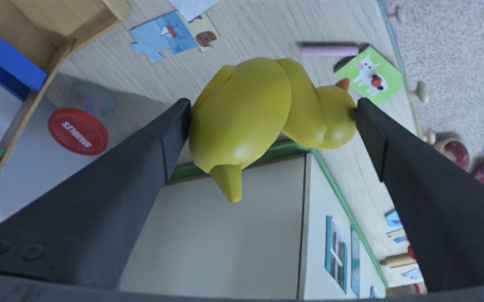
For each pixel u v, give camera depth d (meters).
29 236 0.075
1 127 0.498
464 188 0.086
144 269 0.557
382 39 0.408
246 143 0.146
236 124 0.144
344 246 0.599
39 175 0.542
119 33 0.452
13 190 0.497
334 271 0.543
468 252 0.066
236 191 0.150
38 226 0.078
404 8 1.194
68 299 0.050
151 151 0.120
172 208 0.608
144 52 0.469
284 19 0.410
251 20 0.417
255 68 0.154
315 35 0.419
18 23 0.421
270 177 0.551
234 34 0.434
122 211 0.094
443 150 1.518
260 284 0.455
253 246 0.494
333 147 0.172
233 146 0.146
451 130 1.569
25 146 0.529
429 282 0.080
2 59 0.361
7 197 0.486
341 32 0.410
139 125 0.574
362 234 0.711
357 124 0.163
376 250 0.768
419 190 0.092
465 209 0.078
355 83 0.452
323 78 0.463
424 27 1.231
